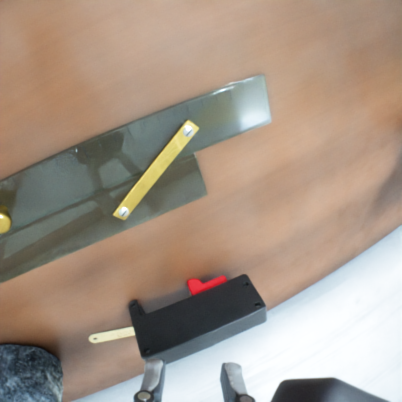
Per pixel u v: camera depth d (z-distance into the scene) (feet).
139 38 0.524
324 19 0.616
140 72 0.560
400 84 0.801
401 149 0.965
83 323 0.886
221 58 0.597
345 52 0.682
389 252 1.249
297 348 1.111
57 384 0.818
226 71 0.616
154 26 0.521
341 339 1.071
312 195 0.918
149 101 0.598
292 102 0.712
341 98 0.755
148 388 0.525
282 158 0.796
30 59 0.475
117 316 0.918
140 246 0.793
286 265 1.075
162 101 0.607
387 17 0.659
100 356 1.014
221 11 0.543
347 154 0.876
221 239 0.882
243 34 0.583
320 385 0.177
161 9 0.507
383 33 0.684
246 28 0.578
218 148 0.713
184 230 0.815
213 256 0.911
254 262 0.997
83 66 0.517
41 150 0.572
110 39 0.508
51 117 0.546
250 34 0.587
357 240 1.171
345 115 0.791
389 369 0.909
